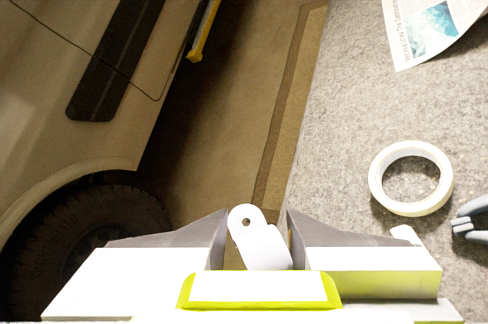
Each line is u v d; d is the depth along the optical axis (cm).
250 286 6.6
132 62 147.9
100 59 135.8
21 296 118.0
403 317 7.4
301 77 174.0
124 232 156.5
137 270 9.0
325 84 57.5
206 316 6.1
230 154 184.4
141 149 160.2
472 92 41.9
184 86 248.6
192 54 177.4
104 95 137.3
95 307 7.7
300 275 6.9
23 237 123.1
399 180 42.9
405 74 48.8
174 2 168.1
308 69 173.2
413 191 41.3
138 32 149.2
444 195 36.9
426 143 40.4
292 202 51.6
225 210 15.7
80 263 137.9
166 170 217.0
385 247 9.9
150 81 159.0
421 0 52.4
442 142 41.6
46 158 121.4
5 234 110.7
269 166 162.0
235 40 230.8
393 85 49.3
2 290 123.6
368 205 44.1
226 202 170.8
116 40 140.5
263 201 155.3
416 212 38.3
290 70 181.6
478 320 32.6
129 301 7.9
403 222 40.5
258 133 177.4
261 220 16.7
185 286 7.0
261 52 206.0
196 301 6.3
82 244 143.9
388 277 8.9
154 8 156.1
